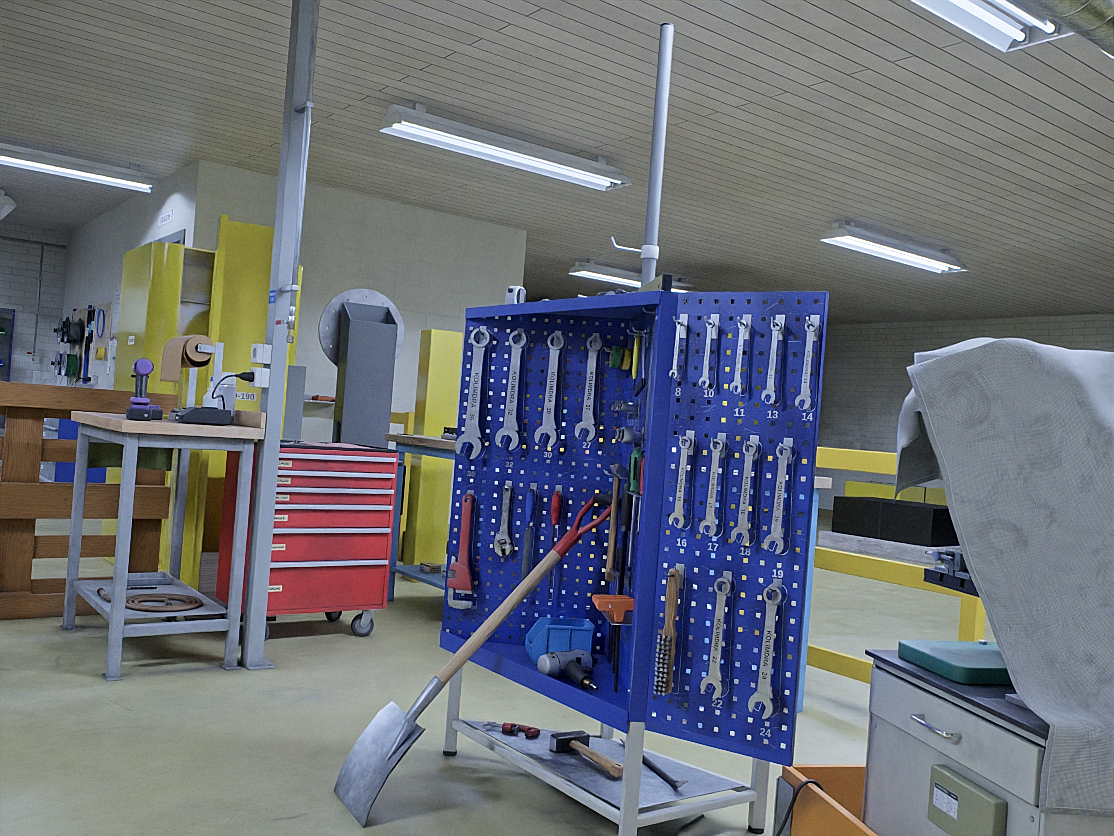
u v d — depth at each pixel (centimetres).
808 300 208.0
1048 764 161.8
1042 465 190.4
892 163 550.4
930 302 1055.9
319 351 722.3
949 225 690.3
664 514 223.1
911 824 200.4
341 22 408.8
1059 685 174.1
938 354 209.5
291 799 246.6
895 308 1121.8
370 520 422.9
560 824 244.0
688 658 218.4
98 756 265.4
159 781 251.6
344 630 436.3
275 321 364.3
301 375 512.2
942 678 197.2
